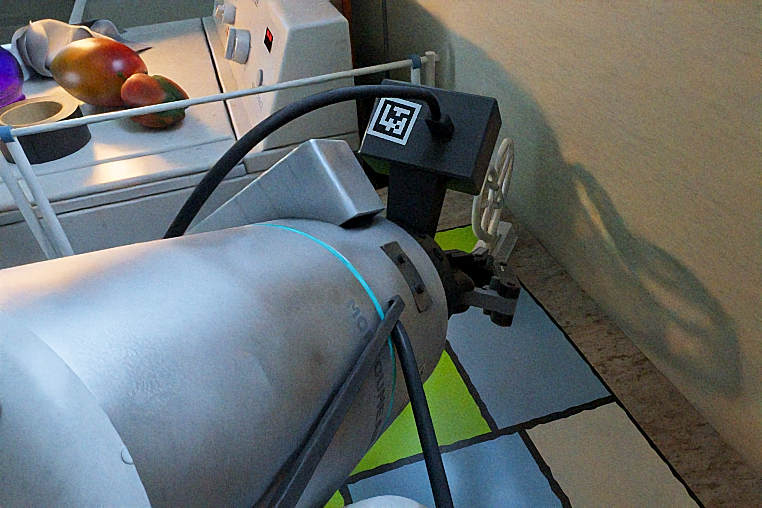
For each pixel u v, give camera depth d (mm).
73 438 90
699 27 374
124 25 1756
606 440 446
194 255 149
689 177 411
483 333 541
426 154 305
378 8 998
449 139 302
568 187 562
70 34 998
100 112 906
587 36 481
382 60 1050
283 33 716
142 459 96
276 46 742
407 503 166
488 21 636
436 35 783
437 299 244
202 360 117
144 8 1748
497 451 444
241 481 114
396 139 311
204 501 105
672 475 422
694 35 379
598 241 536
